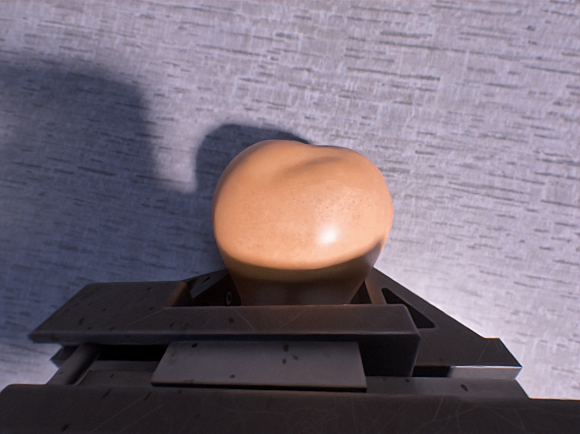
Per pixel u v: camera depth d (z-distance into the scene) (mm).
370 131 125
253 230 62
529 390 119
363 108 125
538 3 122
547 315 119
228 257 72
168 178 129
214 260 127
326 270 62
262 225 61
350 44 126
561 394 119
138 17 131
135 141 130
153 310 55
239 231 65
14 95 134
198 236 128
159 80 130
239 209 64
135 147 130
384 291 88
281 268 63
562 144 120
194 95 129
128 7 131
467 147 122
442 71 123
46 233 132
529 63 121
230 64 128
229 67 128
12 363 132
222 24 129
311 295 67
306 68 126
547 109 121
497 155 121
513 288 120
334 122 125
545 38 121
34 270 132
